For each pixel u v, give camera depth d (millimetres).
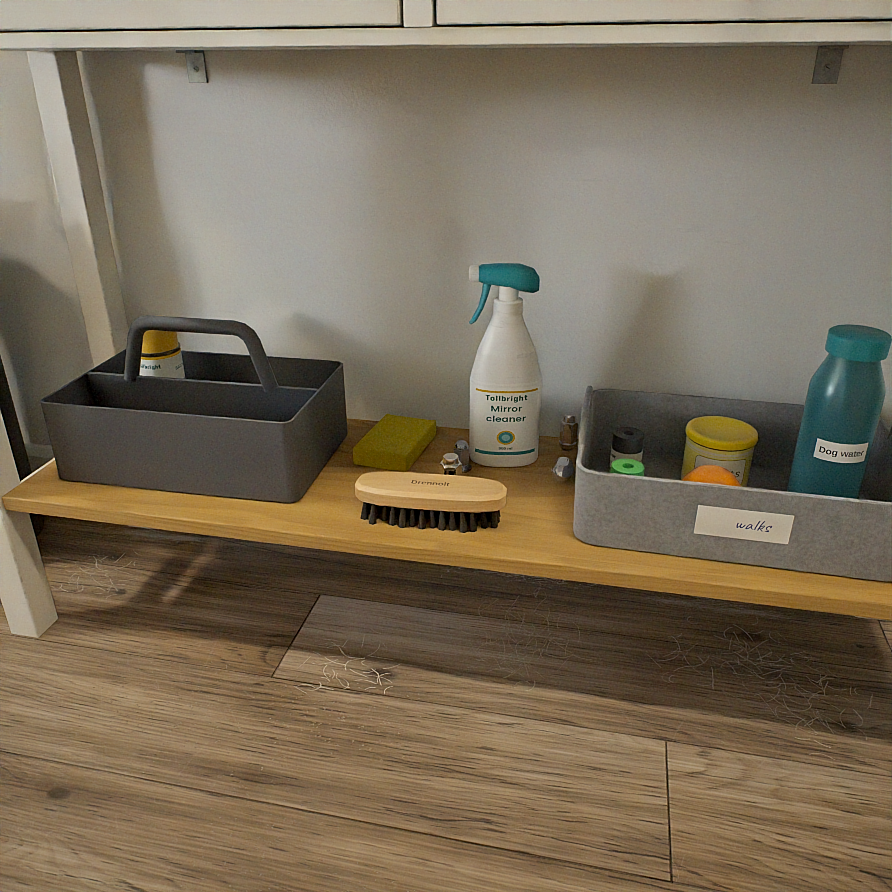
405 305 1010
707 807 749
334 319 1040
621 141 871
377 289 1009
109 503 872
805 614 1006
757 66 812
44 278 1110
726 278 910
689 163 866
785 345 928
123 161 1008
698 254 905
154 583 1072
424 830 728
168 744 821
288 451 838
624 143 871
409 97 899
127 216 1041
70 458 900
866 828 728
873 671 912
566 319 972
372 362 1055
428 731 835
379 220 969
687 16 543
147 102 968
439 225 956
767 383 952
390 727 840
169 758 804
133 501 876
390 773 786
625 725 841
